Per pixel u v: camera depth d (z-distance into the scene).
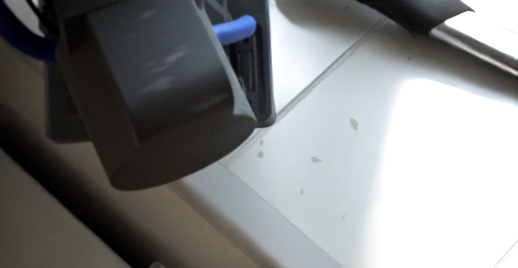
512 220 0.578
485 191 0.585
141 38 0.353
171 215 0.713
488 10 0.638
